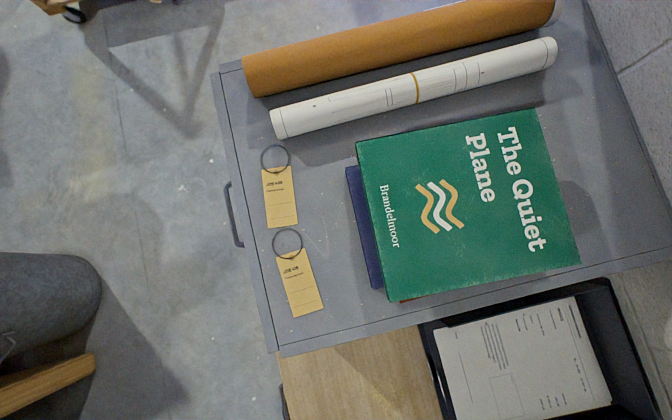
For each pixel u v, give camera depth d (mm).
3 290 1033
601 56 470
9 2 1673
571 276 429
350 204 450
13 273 1094
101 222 1501
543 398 594
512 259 352
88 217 1506
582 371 598
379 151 373
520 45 434
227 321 1424
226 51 1603
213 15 1633
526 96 465
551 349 605
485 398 596
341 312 431
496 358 605
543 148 368
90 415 1386
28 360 1424
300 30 1608
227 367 1397
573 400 592
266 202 453
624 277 541
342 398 677
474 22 423
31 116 1583
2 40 1644
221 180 1513
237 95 477
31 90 1602
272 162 462
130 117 1569
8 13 1664
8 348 1082
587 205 441
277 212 451
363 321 428
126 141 1552
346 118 439
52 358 1422
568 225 356
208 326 1423
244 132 469
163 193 1512
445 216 361
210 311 1432
